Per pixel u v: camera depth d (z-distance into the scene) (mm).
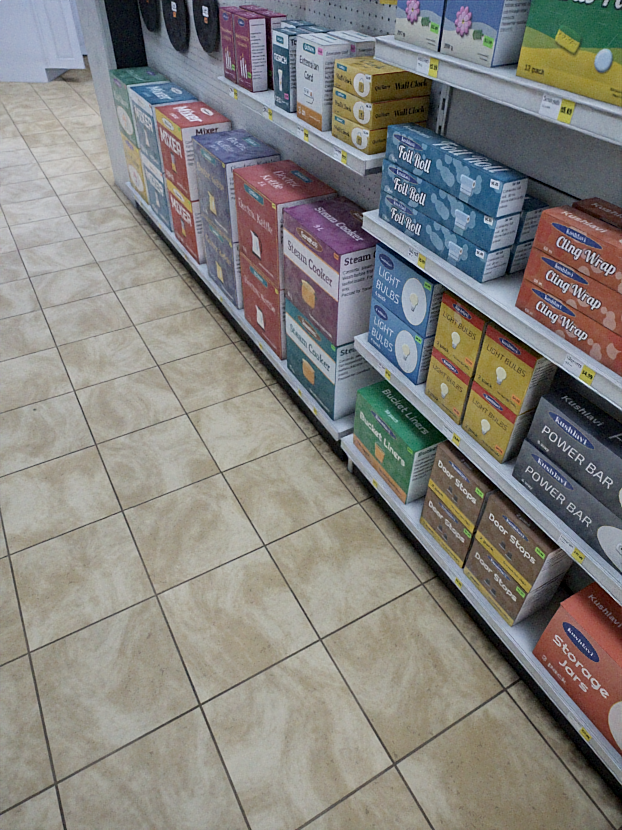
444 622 1417
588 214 856
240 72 1584
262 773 1169
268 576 1505
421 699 1281
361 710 1262
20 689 1285
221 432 1900
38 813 1114
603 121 709
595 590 1097
